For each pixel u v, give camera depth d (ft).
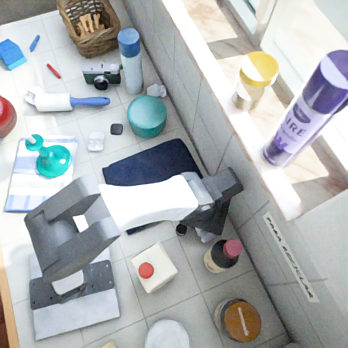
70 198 1.232
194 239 2.588
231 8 2.122
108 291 2.388
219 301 2.402
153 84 3.211
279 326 2.336
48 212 1.258
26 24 3.539
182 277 2.471
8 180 2.801
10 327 2.335
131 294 2.424
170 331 2.159
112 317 2.318
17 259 2.532
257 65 1.584
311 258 1.605
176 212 1.611
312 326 1.885
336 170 1.682
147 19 2.941
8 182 2.793
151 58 3.342
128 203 1.327
